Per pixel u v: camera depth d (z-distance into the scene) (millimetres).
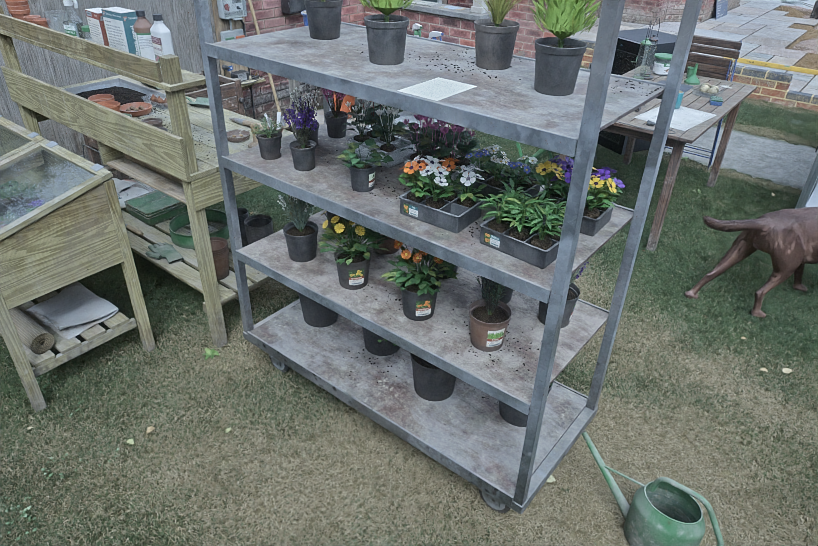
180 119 2201
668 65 4197
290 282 2169
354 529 1995
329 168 2070
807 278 3393
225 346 2776
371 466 2215
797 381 2684
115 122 2465
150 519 2007
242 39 1998
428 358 1855
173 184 2557
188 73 2258
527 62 1837
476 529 2010
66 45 2465
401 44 1743
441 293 2122
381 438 2340
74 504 2045
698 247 3658
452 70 1732
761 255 3591
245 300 2463
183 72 2268
